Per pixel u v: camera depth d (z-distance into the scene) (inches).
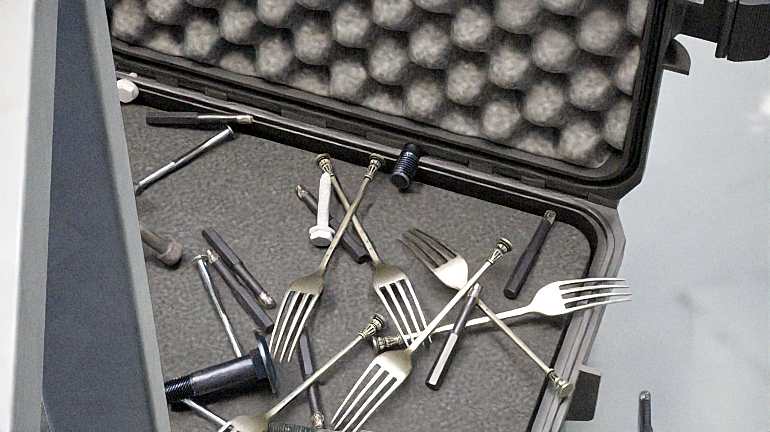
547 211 49.65
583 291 47.86
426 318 47.82
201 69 51.24
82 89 13.56
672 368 52.64
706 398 52.03
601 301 47.67
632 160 48.26
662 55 44.95
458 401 46.28
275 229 49.55
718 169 57.13
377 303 48.09
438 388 46.51
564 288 48.42
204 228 49.56
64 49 13.22
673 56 45.34
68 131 13.90
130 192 15.56
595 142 48.49
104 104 13.78
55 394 16.60
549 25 46.53
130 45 51.77
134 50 51.66
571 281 47.47
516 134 49.26
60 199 14.50
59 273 15.23
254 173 50.73
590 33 45.48
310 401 45.95
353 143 50.66
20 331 9.33
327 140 50.93
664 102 58.80
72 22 13.02
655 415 51.68
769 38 44.64
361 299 48.17
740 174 57.01
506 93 49.07
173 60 51.44
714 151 57.57
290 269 48.75
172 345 47.26
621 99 47.57
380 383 46.59
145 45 51.64
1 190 9.82
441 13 47.94
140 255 16.24
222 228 49.56
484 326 47.67
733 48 44.83
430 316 47.86
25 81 10.30
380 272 47.96
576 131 48.56
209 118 51.24
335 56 49.80
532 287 48.44
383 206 50.05
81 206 14.59
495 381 46.65
